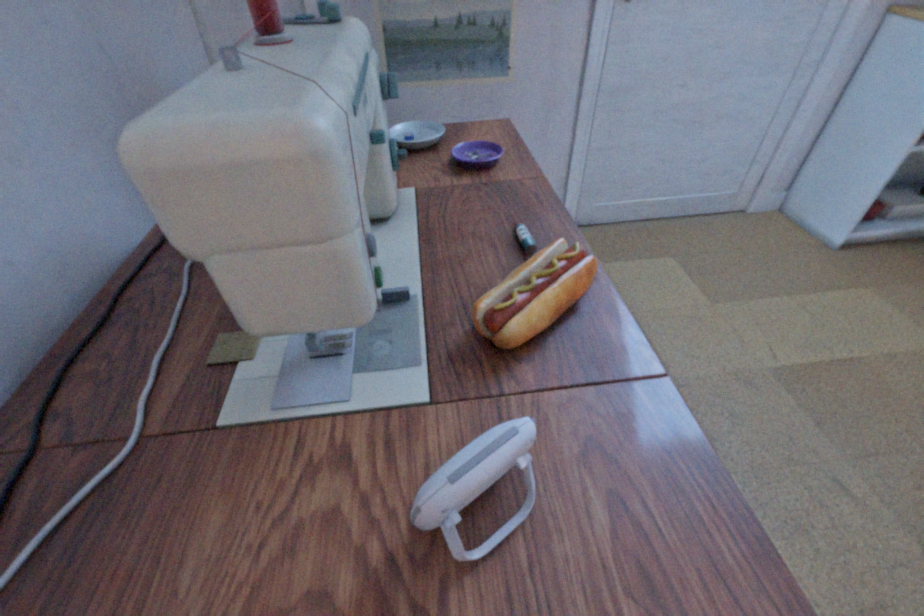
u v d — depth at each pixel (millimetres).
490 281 452
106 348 402
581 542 257
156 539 269
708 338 1356
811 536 911
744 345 1327
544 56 1387
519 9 1288
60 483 300
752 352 1304
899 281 1523
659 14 1347
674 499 274
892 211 1660
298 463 304
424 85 1405
